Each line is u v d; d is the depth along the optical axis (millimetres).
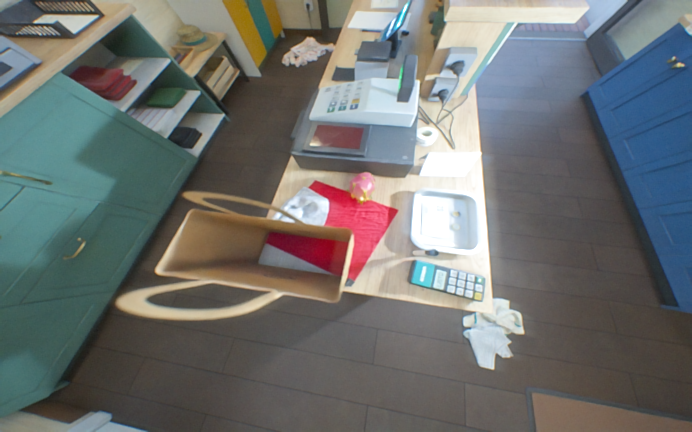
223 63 1734
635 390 935
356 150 551
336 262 538
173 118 1361
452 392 963
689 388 929
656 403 913
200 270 330
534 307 1094
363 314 1120
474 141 688
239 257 455
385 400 963
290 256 552
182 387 1021
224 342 1096
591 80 1817
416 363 1016
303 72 2072
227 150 1676
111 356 1094
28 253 832
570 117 1647
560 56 1981
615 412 898
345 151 551
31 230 828
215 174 1577
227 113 1856
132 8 987
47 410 968
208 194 176
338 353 1050
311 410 960
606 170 1425
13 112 733
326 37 2239
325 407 962
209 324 1136
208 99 1565
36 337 899
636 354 989
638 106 1315
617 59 1729
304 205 582
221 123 1783
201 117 1725
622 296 1096
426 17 1042
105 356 1095
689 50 1130
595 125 1593
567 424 889
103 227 1059
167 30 1547
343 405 962
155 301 1202
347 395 977
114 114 1011
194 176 1579
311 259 545
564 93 1765
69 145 887
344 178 650
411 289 502
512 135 1597
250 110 1869
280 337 1093
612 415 894
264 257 554
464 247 534
